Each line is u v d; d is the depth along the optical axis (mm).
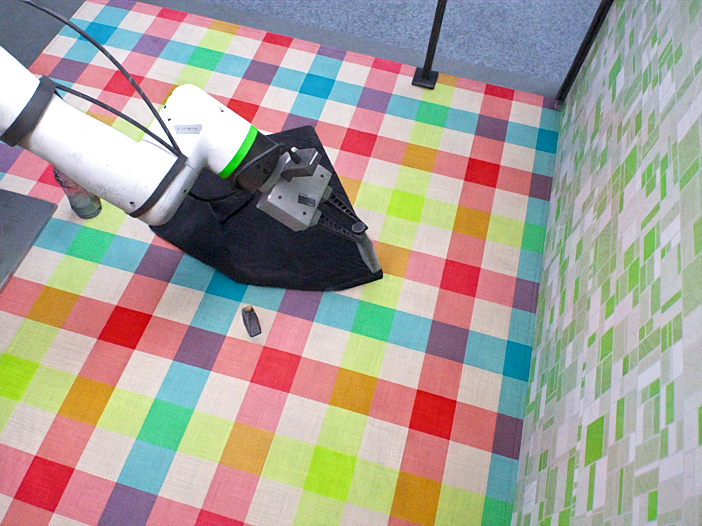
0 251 1197
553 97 2726
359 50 2810
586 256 987
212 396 1086
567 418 870
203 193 1312
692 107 720
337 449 1051
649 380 645
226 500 996
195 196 1085
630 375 697
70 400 1066
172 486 1002
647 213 778
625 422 676
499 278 1255
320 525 985
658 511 549
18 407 1053
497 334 1187
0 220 1235
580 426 811
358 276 1233
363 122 1466
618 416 699
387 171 1389
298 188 1046
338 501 1006
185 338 1141
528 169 1419
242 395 1090
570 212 1165
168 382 1094
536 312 1217
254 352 1134
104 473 1005
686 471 522
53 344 1118
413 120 1480
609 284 847
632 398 675
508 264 1275
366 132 1449
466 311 1209
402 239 1292
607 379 762
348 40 2842
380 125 1464
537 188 1390
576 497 757
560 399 924
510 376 1142
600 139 1094
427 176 1389
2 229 1224
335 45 2818
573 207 1153
